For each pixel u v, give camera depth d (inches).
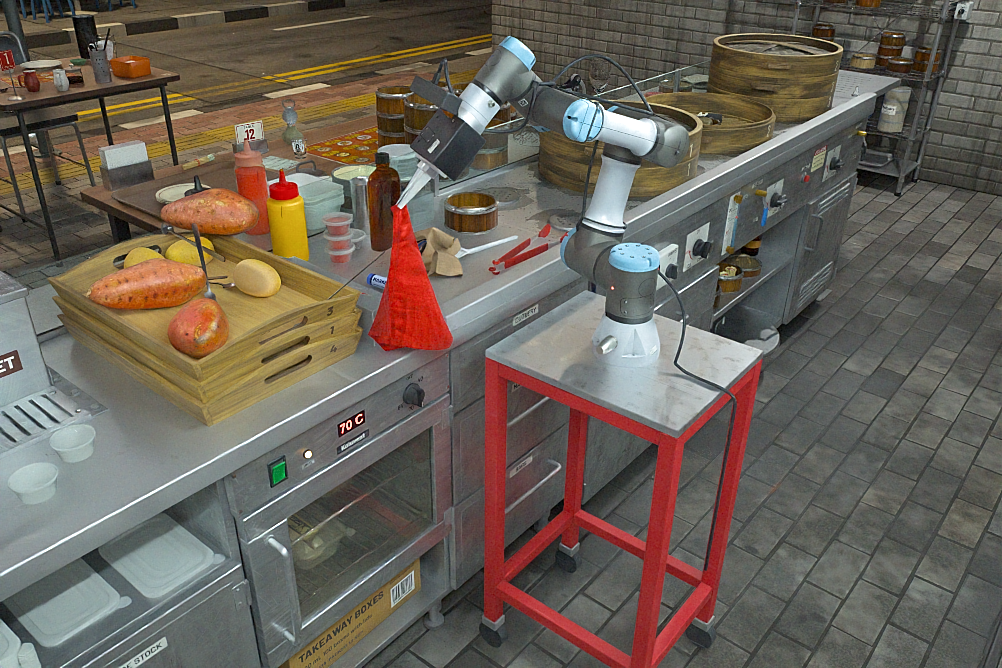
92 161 202.84
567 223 79.74
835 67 114.20
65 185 187.36
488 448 66.85
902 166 185.84
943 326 134.70
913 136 182.10
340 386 54.72
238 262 63.46
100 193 95.15
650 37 230.08
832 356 125.63
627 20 232.54
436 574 75.94
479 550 76.67
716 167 92.14
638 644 64.26
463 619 80.56
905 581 85.83
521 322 69.77
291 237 69.59
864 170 205.49
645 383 58.88
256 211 62.78
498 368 62.64
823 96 114.86
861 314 137.72
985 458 104.15
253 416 51.59
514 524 80.35
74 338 59.48
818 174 116.65
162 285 55.44
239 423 50.92
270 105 252.55
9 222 167.62
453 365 64.30
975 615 81.91
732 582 85.24
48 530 42.53
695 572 75.43
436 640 78.35
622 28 234.45
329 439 56.02
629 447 94.70
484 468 72.69
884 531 92.29
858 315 137.41
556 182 90.32
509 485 77.12
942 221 175.65
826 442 106.58
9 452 47.71
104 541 43.85
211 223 62.23
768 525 92.88
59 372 55.72
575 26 244.03
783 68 110.40
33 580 41.35
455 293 66.95
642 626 63.19
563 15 245.11
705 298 98.04
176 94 262.39
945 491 98.43
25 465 47.08
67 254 154.35
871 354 126.22
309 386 54.66
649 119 55.68
